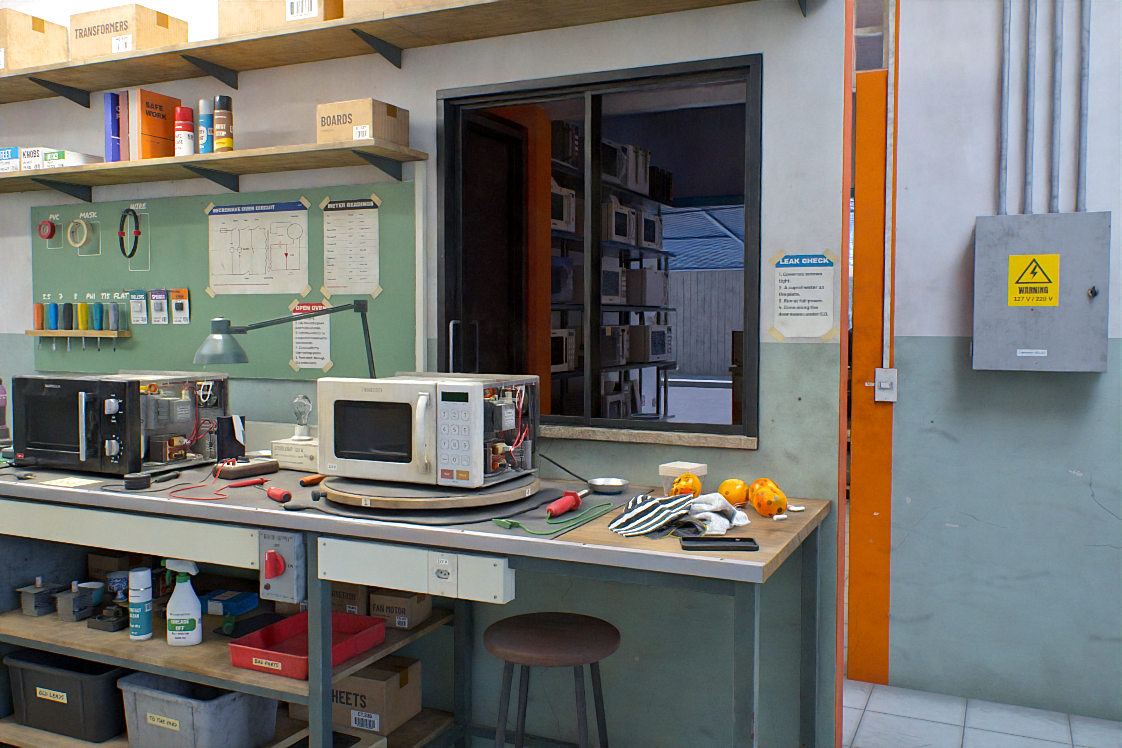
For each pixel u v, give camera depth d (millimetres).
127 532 2512
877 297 3577
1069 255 3183
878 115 3551
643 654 2713
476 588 2076
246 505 2373
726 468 2591
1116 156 3240
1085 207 3283
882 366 3579
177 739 2582
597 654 2148
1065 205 3308
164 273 3401
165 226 3390
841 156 2436
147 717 2627
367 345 2900
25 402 2899
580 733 2157
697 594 2639
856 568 3647
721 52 2554
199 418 3123
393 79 2988
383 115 2781
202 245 3321
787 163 2493
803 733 2467
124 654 2559
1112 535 3287
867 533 3625
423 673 3026
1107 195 3255
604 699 2768
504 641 2190
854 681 3657
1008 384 3404
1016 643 3425
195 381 2946
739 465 2576
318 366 3131
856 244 3601
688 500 2180
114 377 3056
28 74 3284
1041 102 3327
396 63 2949
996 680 3458
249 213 3227
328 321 3107
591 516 2230
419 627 2764
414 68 2955
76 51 3205
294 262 3156
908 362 3541
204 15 3298
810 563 2443
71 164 3280
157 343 3428
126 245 3473
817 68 2452
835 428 2467
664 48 2619
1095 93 3258
